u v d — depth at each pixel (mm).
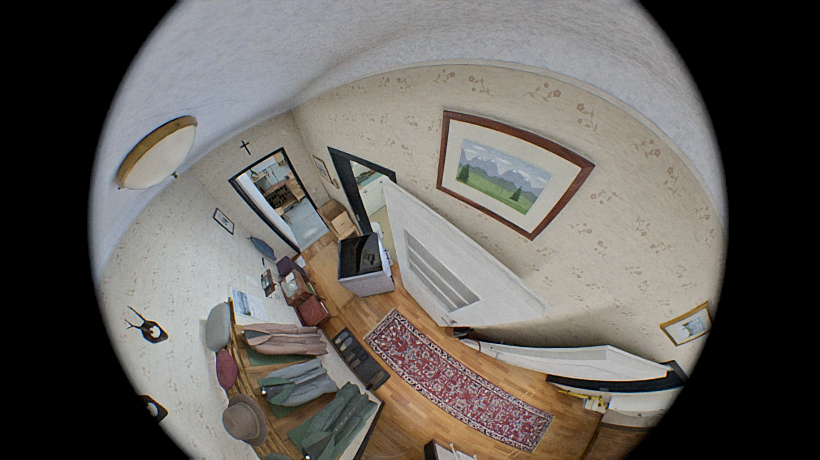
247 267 1134
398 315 1950
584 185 203
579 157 177
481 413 897
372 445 645
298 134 1622
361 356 1508
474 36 154
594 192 189
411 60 290
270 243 2026
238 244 1181
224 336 309
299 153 1792
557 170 234
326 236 2979
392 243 2826
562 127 182
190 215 533
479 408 954
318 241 2892
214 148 790
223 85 110
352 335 1733
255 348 498
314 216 3420
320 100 743
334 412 487
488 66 202
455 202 566
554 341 532
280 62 172
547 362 408
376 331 1790
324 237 2962
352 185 1567
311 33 113
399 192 680
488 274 413
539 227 343
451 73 265
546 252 375
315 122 1019
